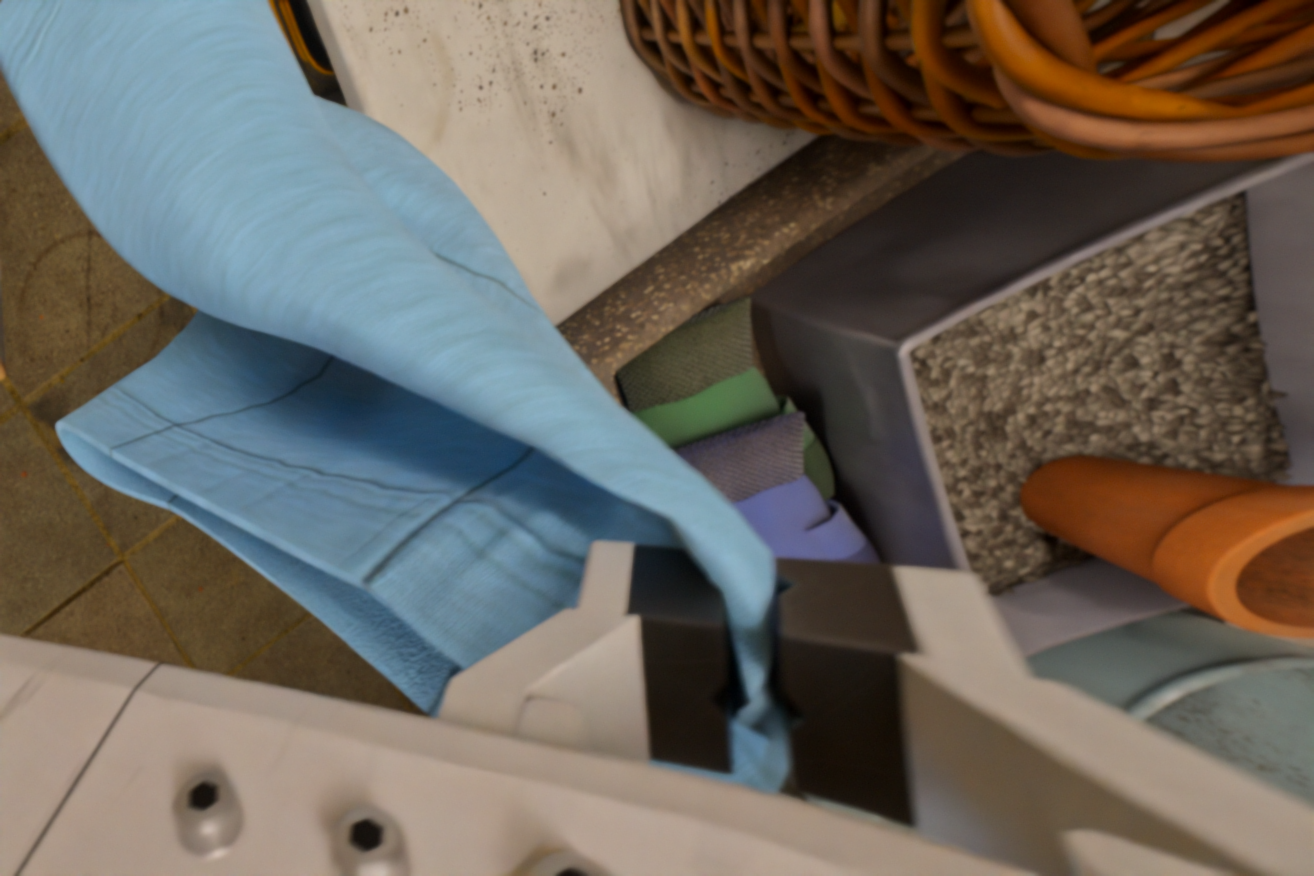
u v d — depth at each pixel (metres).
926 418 0.552
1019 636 0.588
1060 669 0.687
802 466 0.578
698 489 0.105
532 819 0.069
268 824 0.075
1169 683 0.656
